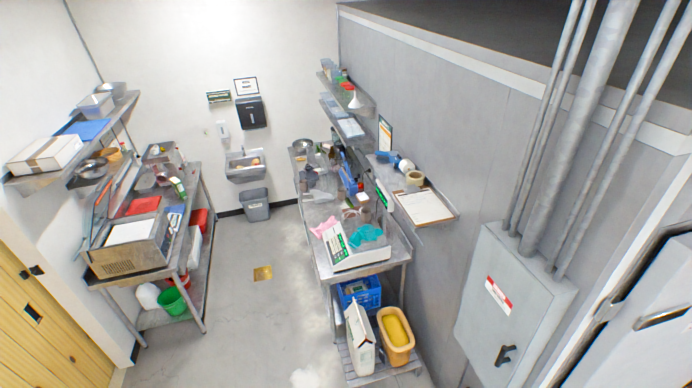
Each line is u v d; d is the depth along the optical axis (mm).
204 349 2783
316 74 3536
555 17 1777
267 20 3170
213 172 3901
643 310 975
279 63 3417
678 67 907
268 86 3516
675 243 861
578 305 1024
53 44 2427
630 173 797
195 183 3340
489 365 1417
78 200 2373
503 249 1170
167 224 2517
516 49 1180
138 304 2940
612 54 733
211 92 3326
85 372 2328
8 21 2024
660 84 667
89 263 2194
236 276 3442
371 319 2948
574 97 829
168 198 3134
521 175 1094
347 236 2343
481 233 1288
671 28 1374
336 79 2846
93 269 2228
